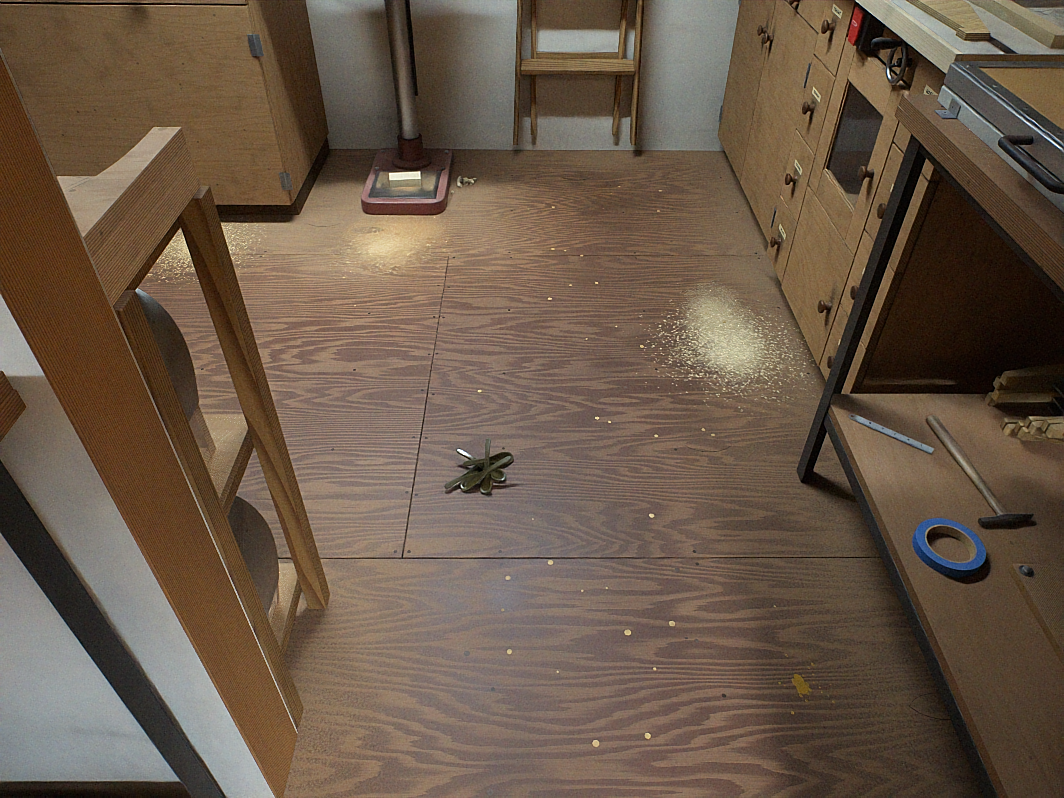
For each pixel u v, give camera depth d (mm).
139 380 757
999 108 1033
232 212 2664
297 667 1376
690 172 2961
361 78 2921
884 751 1270
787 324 2196
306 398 1934
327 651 1401
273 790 1160
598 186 2862
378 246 2510
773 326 2188
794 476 1743
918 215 1430
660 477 1737
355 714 1311
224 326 1024
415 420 1876
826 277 1859
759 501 1685
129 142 2424
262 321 2187
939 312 1575
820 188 1898
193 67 2273
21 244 580
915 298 1552
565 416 1891
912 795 1218
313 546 1376
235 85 2309
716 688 1352
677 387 1979
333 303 2259
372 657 1392
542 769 1244
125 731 1019
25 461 675
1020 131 989
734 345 2117
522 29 2809
